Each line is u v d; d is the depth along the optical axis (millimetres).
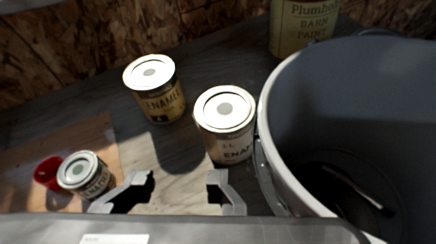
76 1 590
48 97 706
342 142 468
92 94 688
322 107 408
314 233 109
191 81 672
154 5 678
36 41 614
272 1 584
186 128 571
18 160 568
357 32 517
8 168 557
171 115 571
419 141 359
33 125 640
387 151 415
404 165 394
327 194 346
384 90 360
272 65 672
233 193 144
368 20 1125
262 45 733
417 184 376
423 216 361
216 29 815
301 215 257
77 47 668
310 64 334
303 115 408
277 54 661
